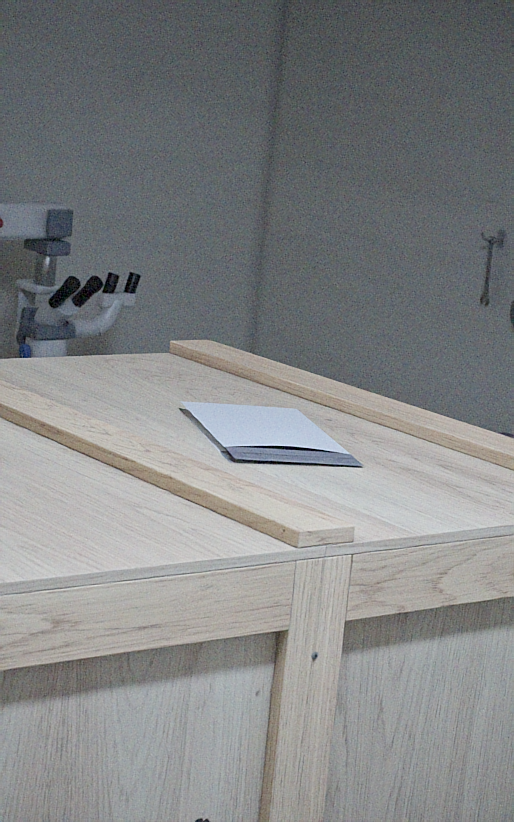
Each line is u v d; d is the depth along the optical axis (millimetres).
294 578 1869
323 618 1902
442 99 4925
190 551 1818
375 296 5170
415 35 4994
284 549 1855
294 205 5427
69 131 5099
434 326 4991
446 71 4909
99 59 5105
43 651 1711
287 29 5414
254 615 1848
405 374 5089
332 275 5309
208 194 5409
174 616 1790
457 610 2038
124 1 5111
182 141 5318
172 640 1795
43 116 5043
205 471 2059
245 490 1994
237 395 2573
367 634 1967
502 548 2031
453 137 4900
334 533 1886
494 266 4805
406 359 5083
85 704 1774
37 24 4972
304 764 1930
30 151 5043
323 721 1932
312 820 1954
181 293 5428
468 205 4869
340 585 1905
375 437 2394
